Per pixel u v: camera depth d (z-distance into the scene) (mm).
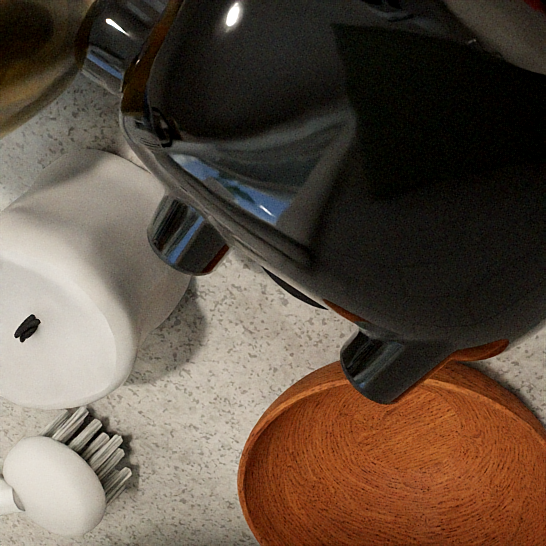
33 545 416
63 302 236
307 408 299
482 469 303
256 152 177
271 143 175
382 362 212
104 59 200
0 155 299
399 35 156
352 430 316
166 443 355
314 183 176
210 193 190
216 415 339
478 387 243
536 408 301
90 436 340
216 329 317
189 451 354
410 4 155
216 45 171
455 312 191
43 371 257
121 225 258
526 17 156
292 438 305
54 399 260
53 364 255
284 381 322
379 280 188
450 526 311
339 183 175
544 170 165
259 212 186
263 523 297
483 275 182
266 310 307
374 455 320
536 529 280
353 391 302
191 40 174
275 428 292
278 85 168
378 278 187
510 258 179
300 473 313
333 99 165
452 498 313
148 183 280
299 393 256
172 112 183
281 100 169
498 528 297
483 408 288
